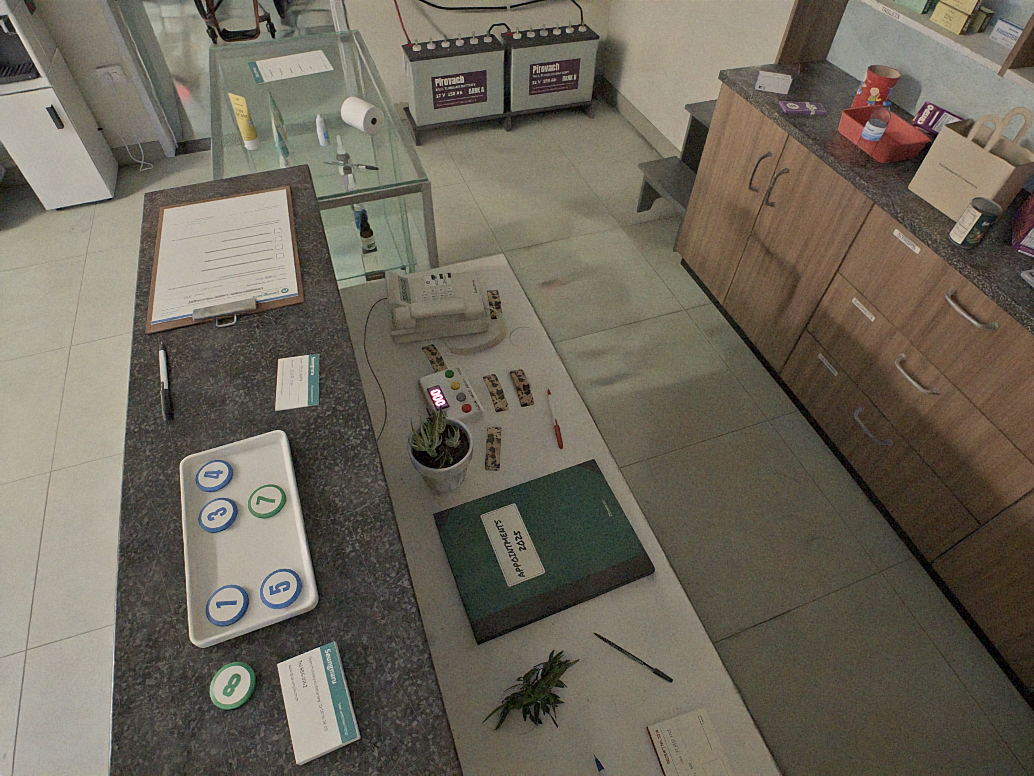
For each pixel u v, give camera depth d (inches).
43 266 99.96
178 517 25.73
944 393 58.88
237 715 20.89
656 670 33.58
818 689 60.61
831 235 67.77
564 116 137.39
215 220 39.15
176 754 20.02
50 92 94.92
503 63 120.92
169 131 122.25
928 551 65.55
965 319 54.77
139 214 109.87
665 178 103.59
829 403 75.04
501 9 124.26
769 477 76.86
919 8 60.65
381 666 22.13
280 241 37.85
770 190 73.10
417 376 47.50
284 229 38.65
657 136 127.02
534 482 40.78
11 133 97.11
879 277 62.94
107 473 74.66
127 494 26.35
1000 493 55.56
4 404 81.09
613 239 107.98
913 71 69.36
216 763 19.91
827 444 80.05
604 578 36.59
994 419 54.41
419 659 22.33
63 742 55.50
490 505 39.59
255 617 22.97
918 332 60.04
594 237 108.21
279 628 22.89
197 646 22.34
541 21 129.02
